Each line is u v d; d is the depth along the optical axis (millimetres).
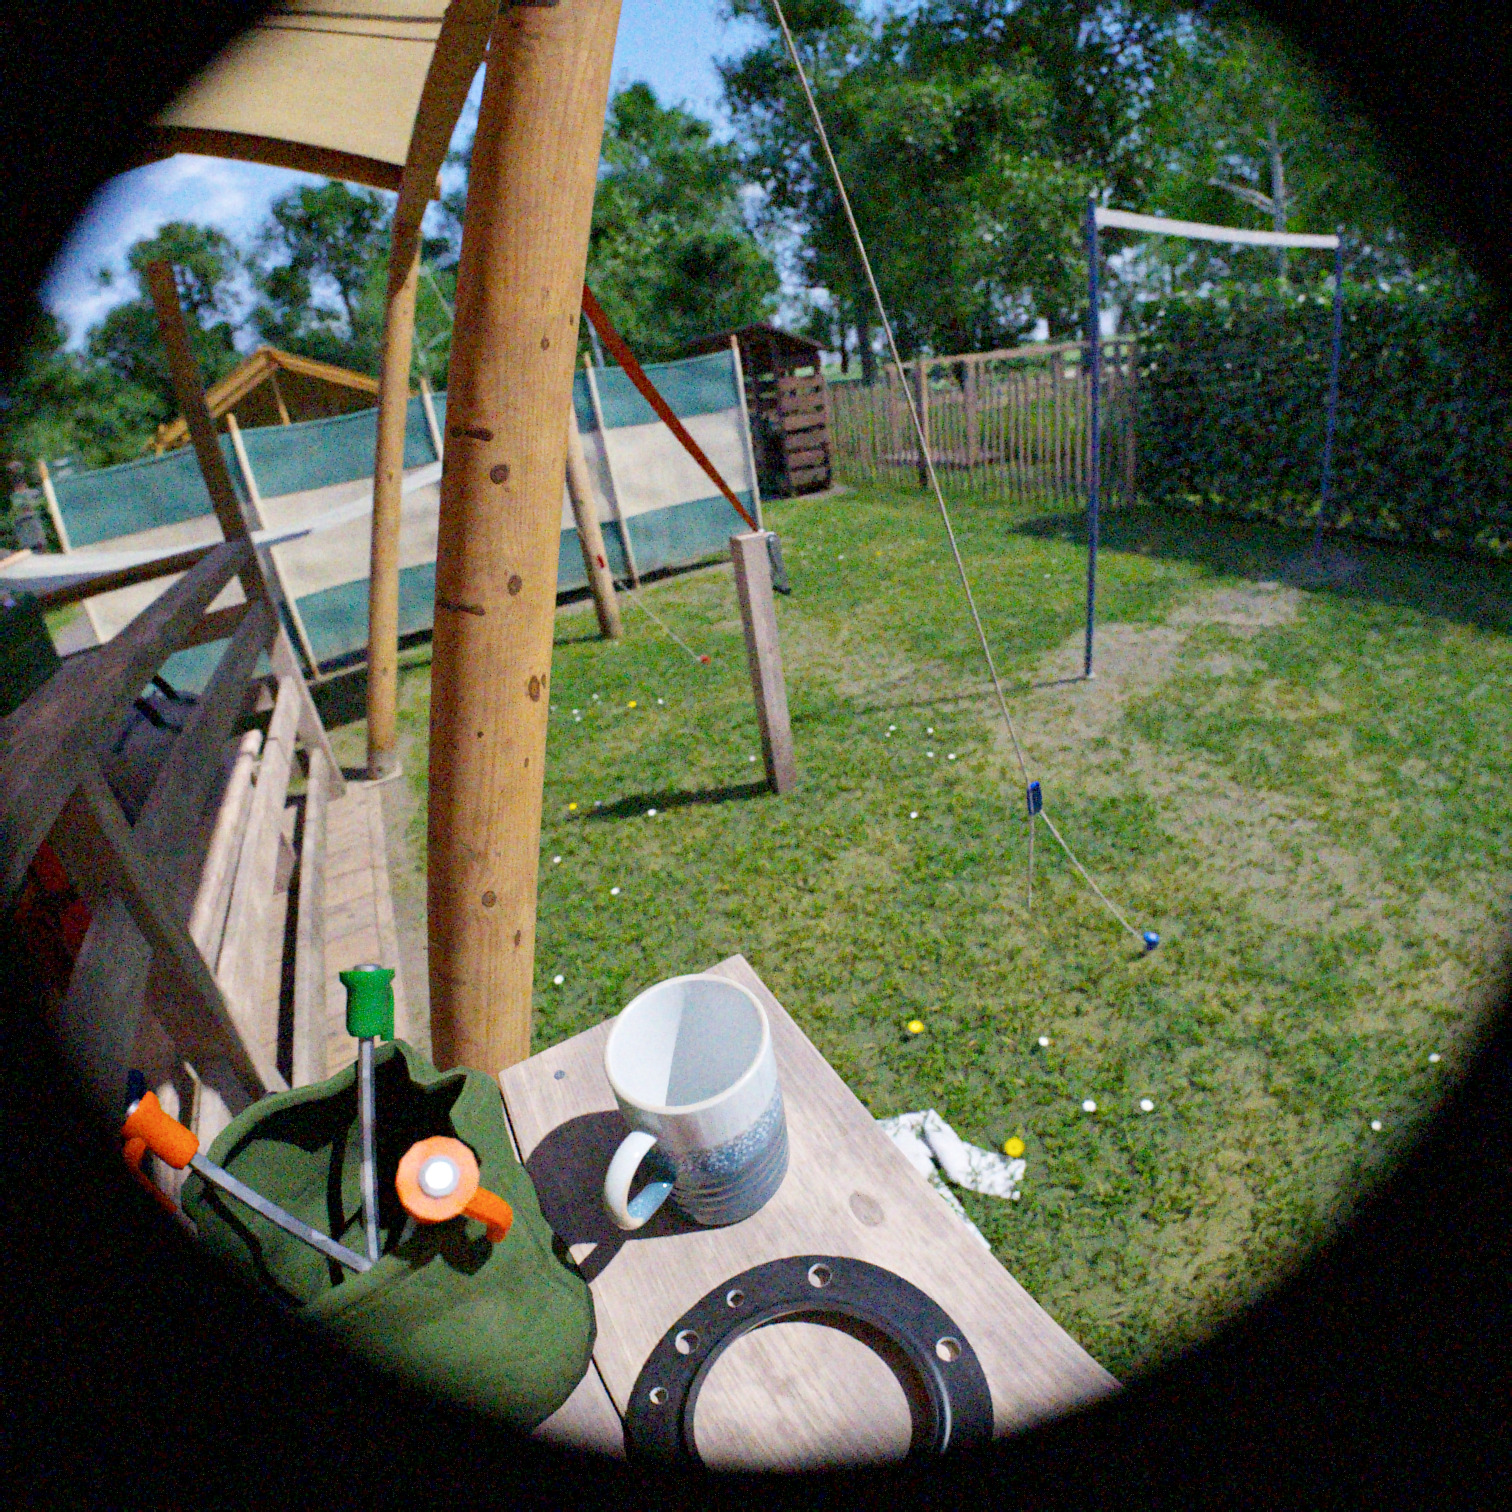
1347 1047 1074
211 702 1310
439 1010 606
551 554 545
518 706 550
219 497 2000
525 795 577
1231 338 3931
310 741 2319
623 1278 331
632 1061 373
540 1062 467
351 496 3570
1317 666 2332
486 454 492
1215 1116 1027
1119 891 1539
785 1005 1378
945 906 1578
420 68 1389
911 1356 273
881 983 1403
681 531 4537
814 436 6595
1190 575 3353
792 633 3304
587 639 3615
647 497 4371
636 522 4349
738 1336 290
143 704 1383
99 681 814
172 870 885
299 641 3572
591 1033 487
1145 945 1352
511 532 511
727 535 4700
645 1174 386
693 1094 415
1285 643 2553
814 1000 1390
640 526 4371
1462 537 3148
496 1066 624
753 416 7139
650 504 4394
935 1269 319
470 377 482
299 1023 1203
